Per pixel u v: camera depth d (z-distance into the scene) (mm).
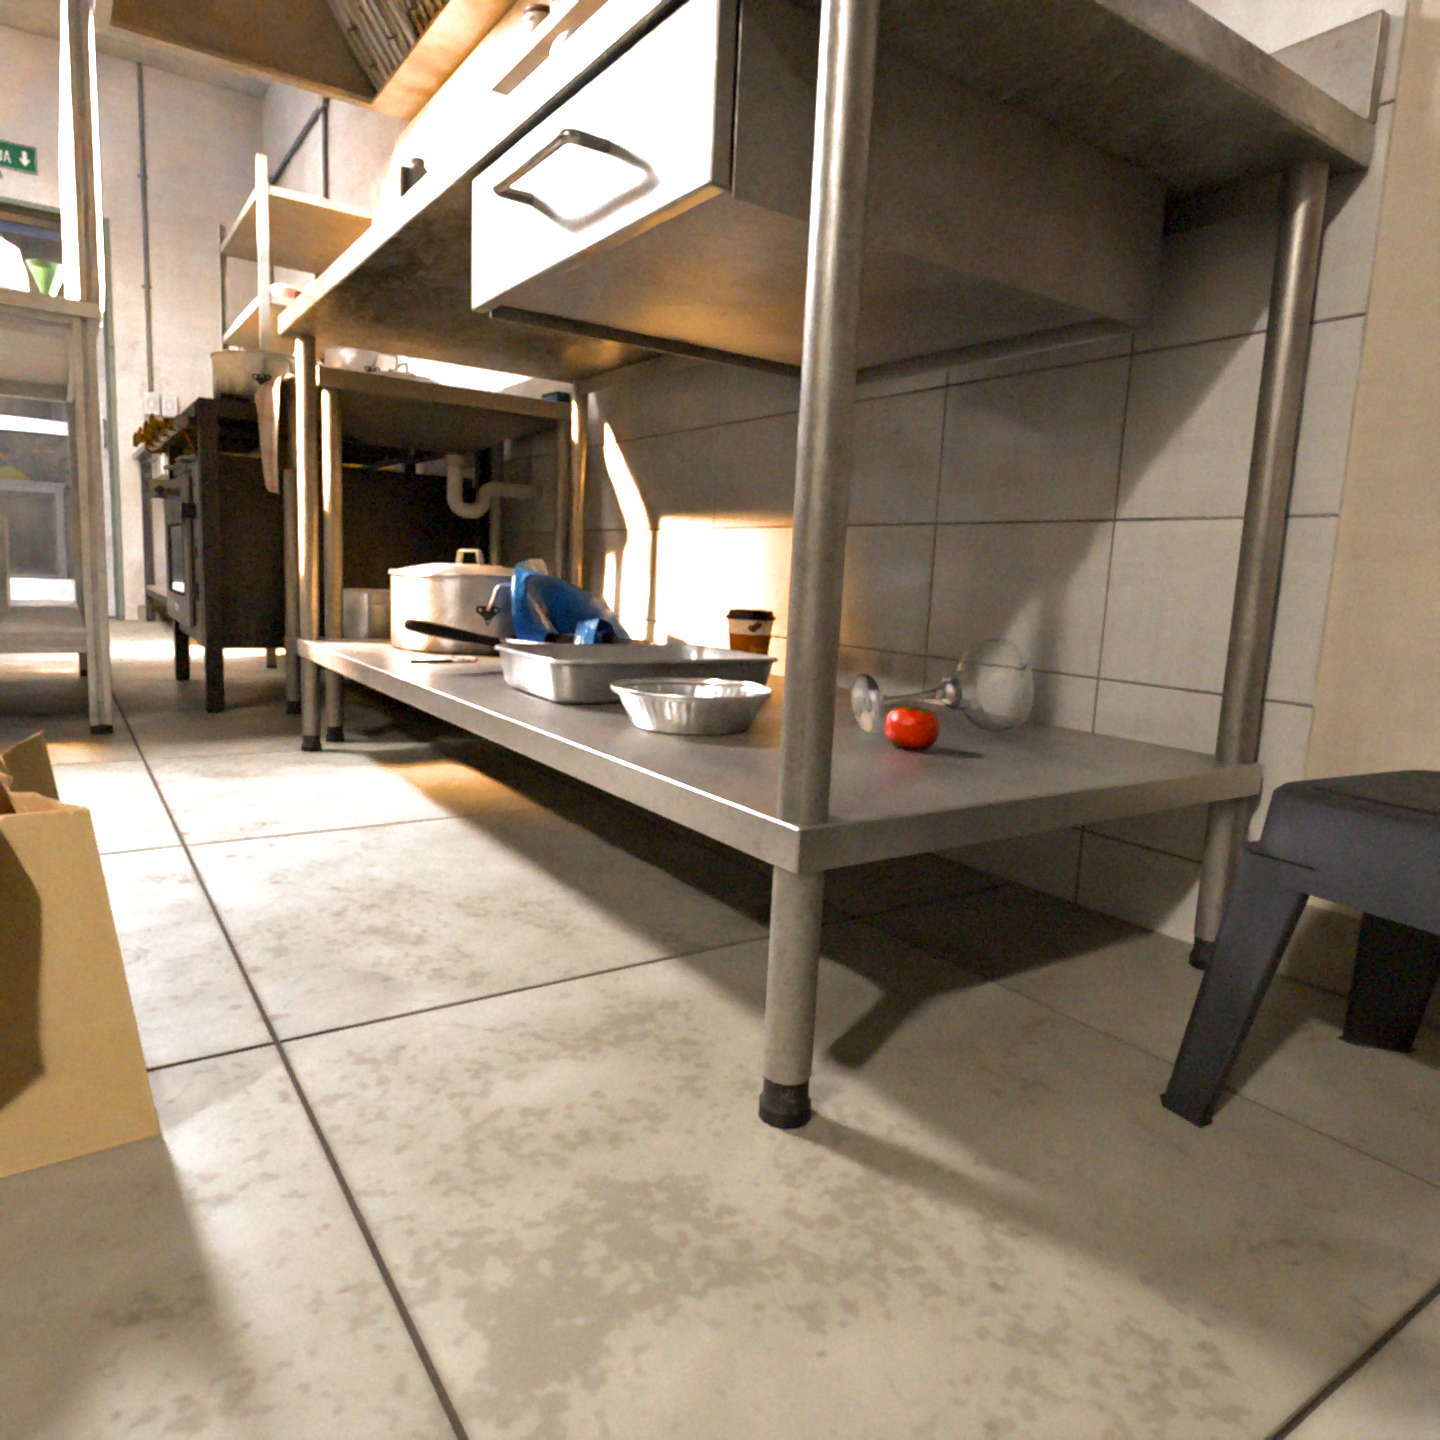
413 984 953
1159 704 1184
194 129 5266
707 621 1984
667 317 1133
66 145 2656
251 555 2514
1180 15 770
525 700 1273
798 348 1256
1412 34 947
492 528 2750
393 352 2060
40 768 873
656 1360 513
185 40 2967
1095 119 898
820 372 658
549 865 1351
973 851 1434
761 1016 919
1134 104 867
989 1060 855
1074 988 1018
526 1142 701
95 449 2048
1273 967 731
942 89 832
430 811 1611
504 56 2689
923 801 794
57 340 2249
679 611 2069
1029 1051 875
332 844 1401
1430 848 643
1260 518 1011
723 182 724
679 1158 690
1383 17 943
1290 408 992
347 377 2062
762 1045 862
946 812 776
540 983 969
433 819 1565
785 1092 731
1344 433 1004
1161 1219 648
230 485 2464
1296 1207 668
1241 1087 828
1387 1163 730
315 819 1529
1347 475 1010
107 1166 652
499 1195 641
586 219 878
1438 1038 941
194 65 5083
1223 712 1053
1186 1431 485
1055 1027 925
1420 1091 836
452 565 1883
